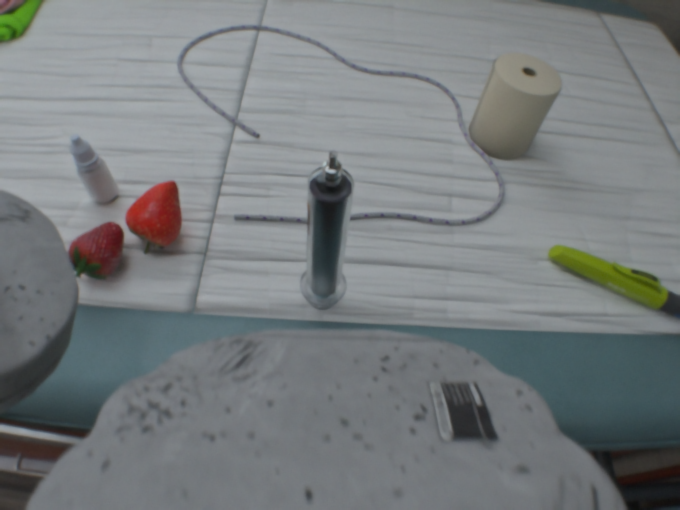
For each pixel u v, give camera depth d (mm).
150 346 286
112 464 66
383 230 345
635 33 557
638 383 297
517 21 536
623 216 374
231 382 92
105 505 58
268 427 79
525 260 341
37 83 412
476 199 370
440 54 478
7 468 910
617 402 289
